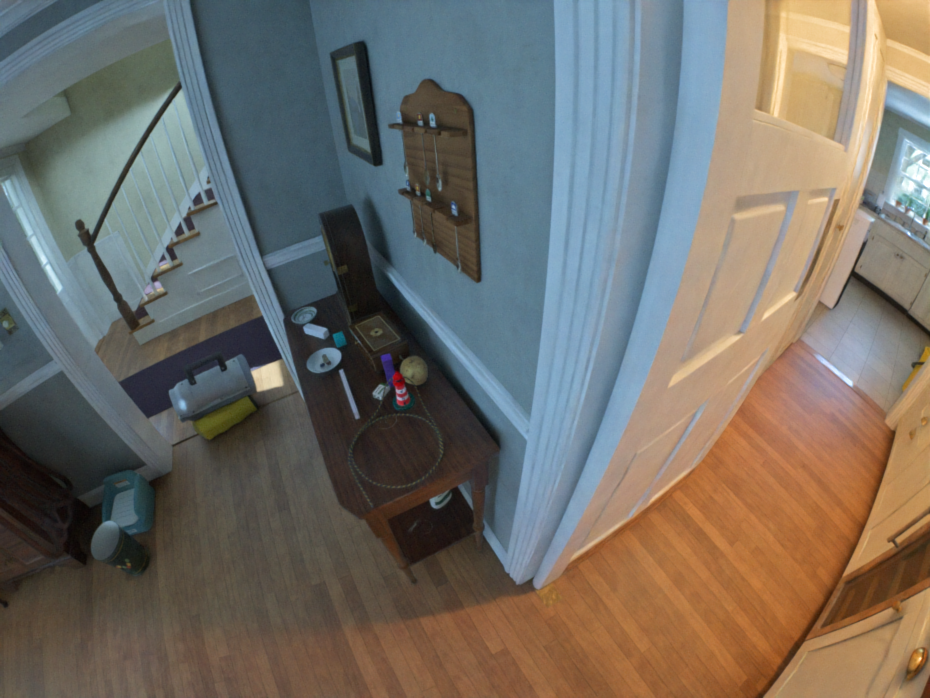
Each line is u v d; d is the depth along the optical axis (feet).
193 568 4.424
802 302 5.052
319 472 5.614
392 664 3.569
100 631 3.445
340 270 3.443
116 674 3.014
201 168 9.399
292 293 5.085
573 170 1.102
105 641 3.348
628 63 0.709
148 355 8.539
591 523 2.781
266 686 3.300
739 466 4.848
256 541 4.782
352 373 3.461
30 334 3.126
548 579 3.813
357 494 2.552
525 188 1.430
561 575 4.113
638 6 0.581
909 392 3.937
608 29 0.679
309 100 3.529
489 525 4.393
